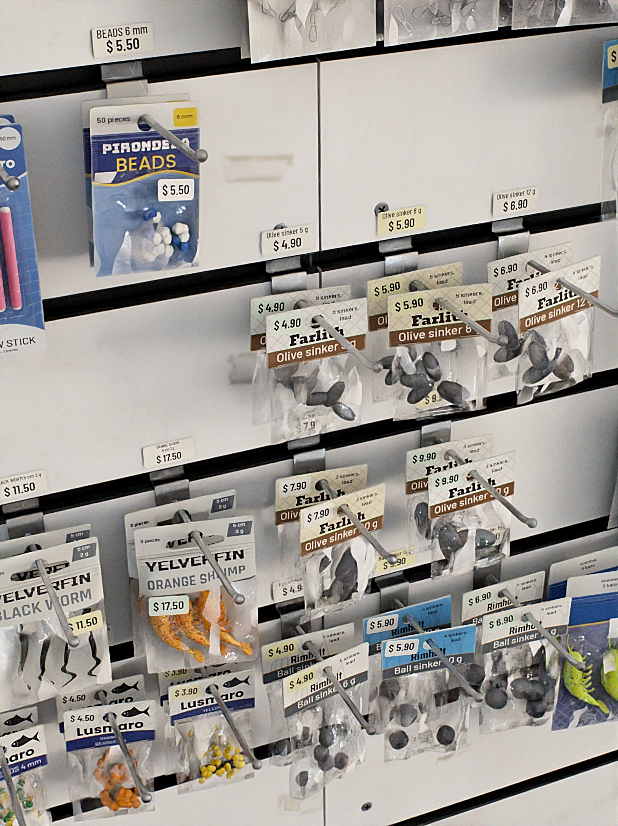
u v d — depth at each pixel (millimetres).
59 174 618
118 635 758
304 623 806
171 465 718
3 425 668
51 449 685
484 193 712
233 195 657
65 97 602
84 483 702
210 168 645
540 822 994
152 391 692
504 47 675
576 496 846
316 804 889
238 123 640
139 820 834
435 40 673
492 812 966
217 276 689
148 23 600
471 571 842
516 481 820
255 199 662
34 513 698
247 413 721
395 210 695
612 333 794
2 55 583
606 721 896
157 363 685
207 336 689
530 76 689
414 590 831
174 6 601
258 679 816
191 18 607
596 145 725
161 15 601
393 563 659
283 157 657
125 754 705
